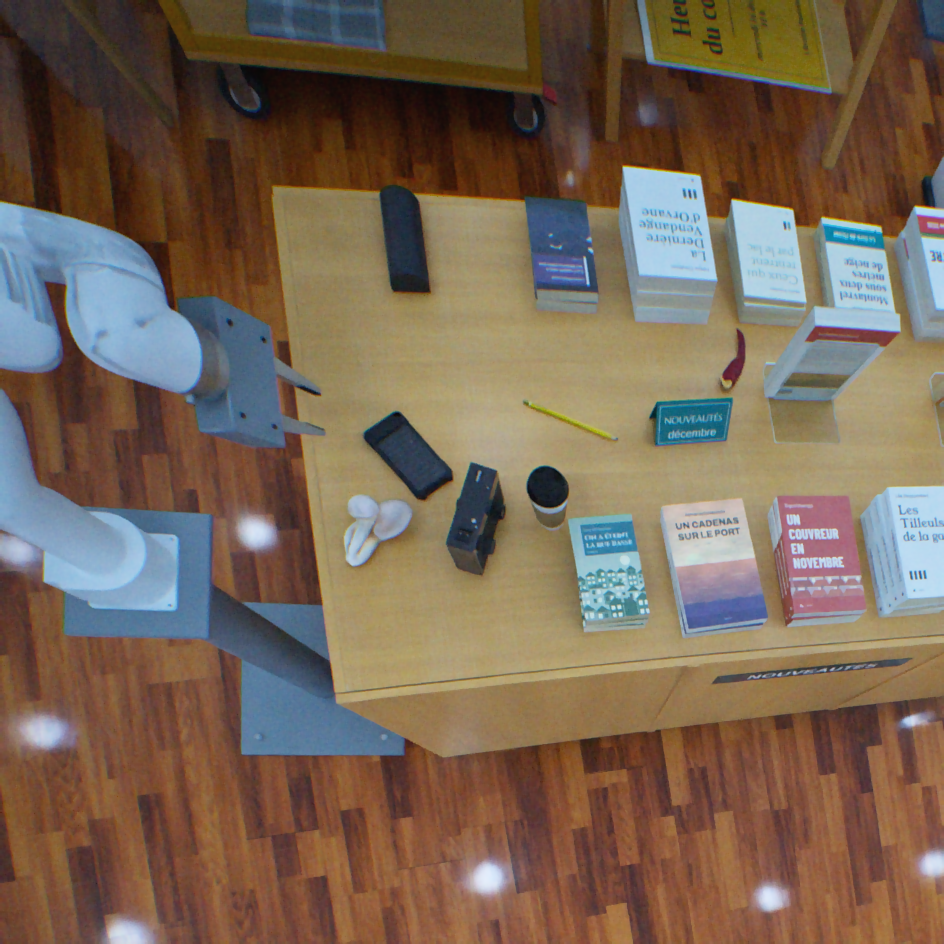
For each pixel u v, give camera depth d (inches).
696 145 74.40
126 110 58.58
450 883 65.71
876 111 81.25
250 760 60.98
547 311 38.79
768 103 77.08
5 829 55.35
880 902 78.45
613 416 39.77
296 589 62.33
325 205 35.47
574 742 69.33
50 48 56.85
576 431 39.14
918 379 45.72
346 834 63.18
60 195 57.05
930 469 45.77
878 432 44.71
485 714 45.46
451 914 65.67
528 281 38.51
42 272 19.52
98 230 19.17
